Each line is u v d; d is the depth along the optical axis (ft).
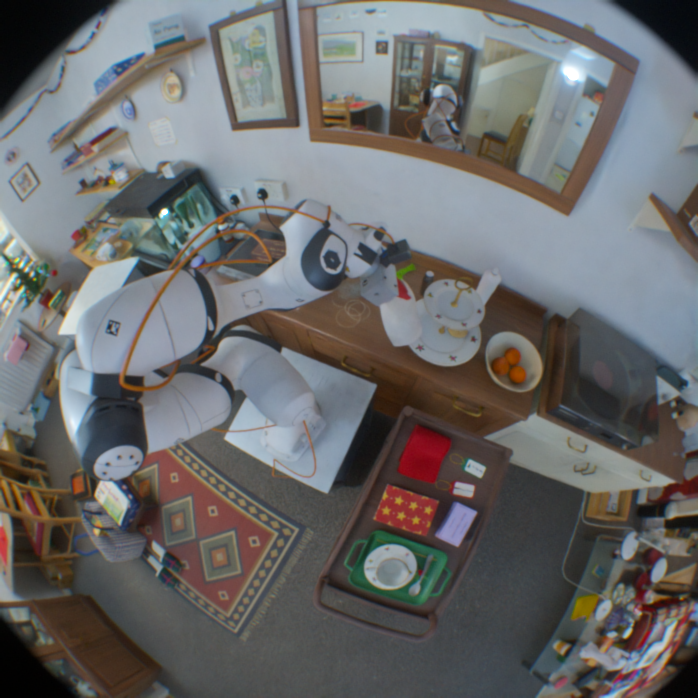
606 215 1.496
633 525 3.611
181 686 1.855
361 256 1.564
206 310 0.887
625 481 2.756
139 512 3.464
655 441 2.111
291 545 3.953
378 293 1.733
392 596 1.854
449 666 2.725
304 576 3.716
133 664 1.509
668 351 1.987
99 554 3.232
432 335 2.637
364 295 1.749
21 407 3.692
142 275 3.242
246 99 1.787
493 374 2.280
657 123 0.514
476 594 3.489
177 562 3.474
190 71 1.369
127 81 1.090
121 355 0.663
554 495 4.231
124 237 3.912
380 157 2.157
